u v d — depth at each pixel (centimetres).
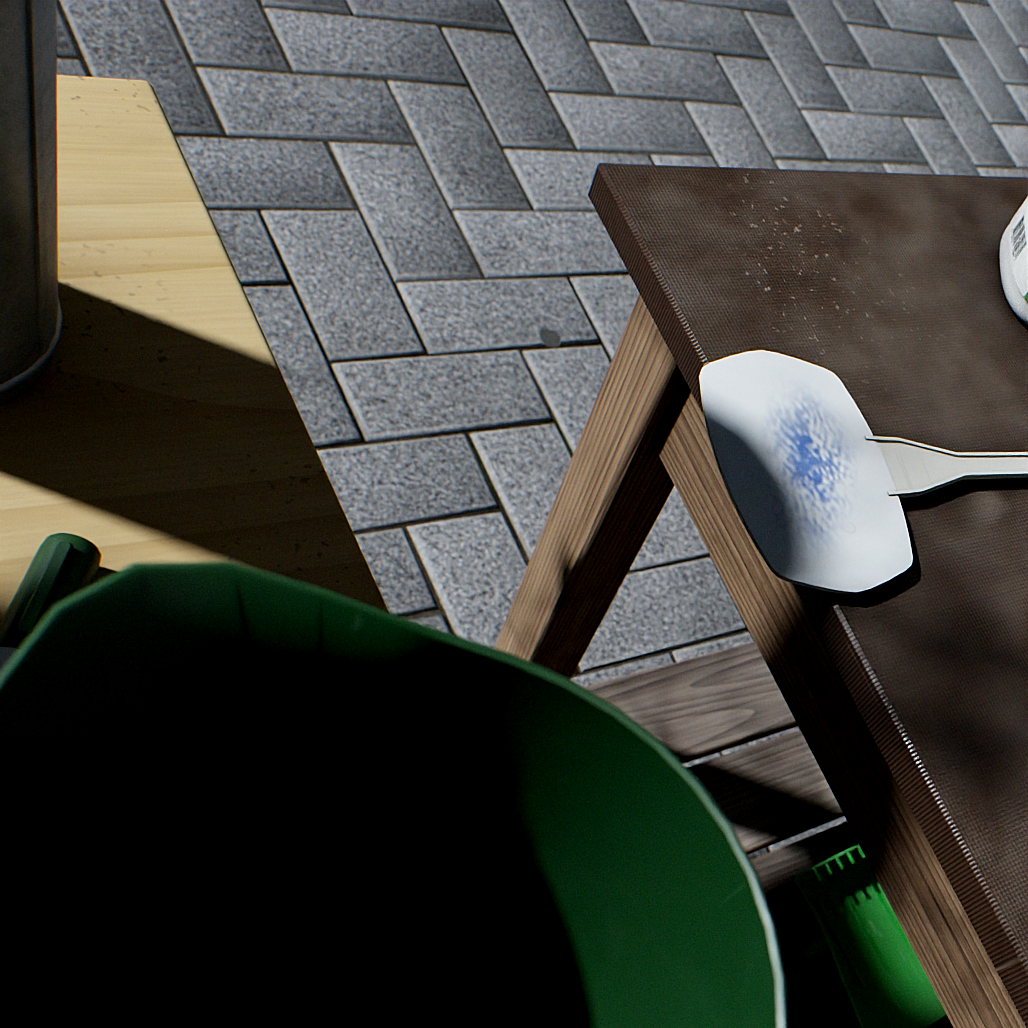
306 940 35.3
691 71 185.2
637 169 54.4
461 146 155.1
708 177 56.6
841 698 58.5
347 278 137.6
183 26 141.6
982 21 237.9
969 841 47.1
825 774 61.5
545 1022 34.5
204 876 28.3
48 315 40.5
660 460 67.5
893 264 60.8
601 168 53.4
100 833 22.9
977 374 60.3
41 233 37.3
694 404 61.3
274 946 35.0
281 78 145.4
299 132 143.3
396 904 33.5
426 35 160.5
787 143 189.5
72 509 41.4
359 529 125.3
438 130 154.3
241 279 130.8
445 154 153.1
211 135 137.5
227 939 32.9
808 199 59.6
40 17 31.8
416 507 129.4
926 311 60.4
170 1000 34.4
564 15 176.2
